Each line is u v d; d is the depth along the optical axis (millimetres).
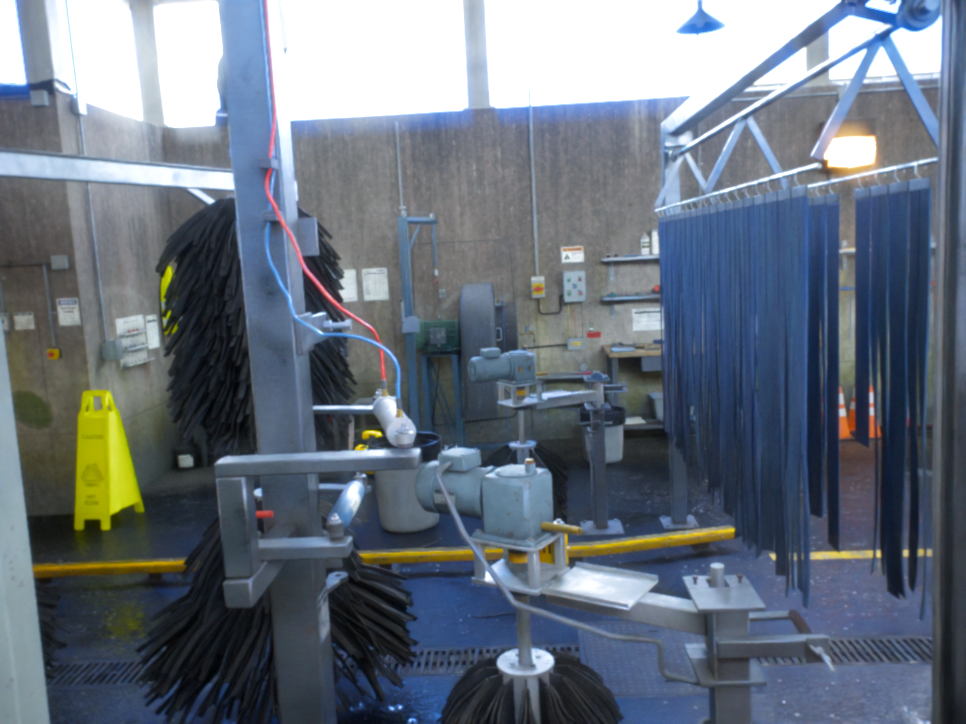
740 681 1941
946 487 1851
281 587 1799
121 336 6805
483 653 3867
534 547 2226
